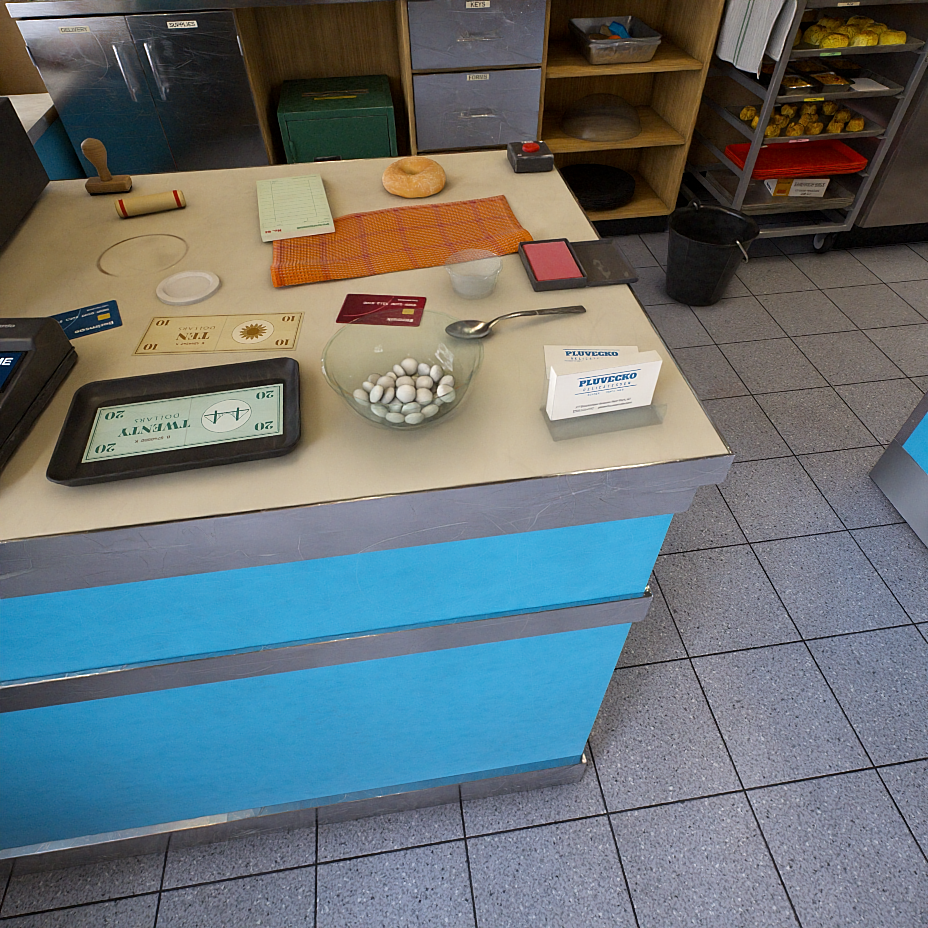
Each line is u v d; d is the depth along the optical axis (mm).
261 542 503
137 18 1818
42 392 527
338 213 783
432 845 1102
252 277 679
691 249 2099
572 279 647
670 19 2354
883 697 1275
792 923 1021
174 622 593
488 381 553
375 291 657
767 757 1198
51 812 915
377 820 1130
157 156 2093
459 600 642
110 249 725
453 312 628
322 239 731
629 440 500
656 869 1074
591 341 592
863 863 1077
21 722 695
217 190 833
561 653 774
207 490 468
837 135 2123
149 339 601
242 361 576
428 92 2073
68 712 694
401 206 795
